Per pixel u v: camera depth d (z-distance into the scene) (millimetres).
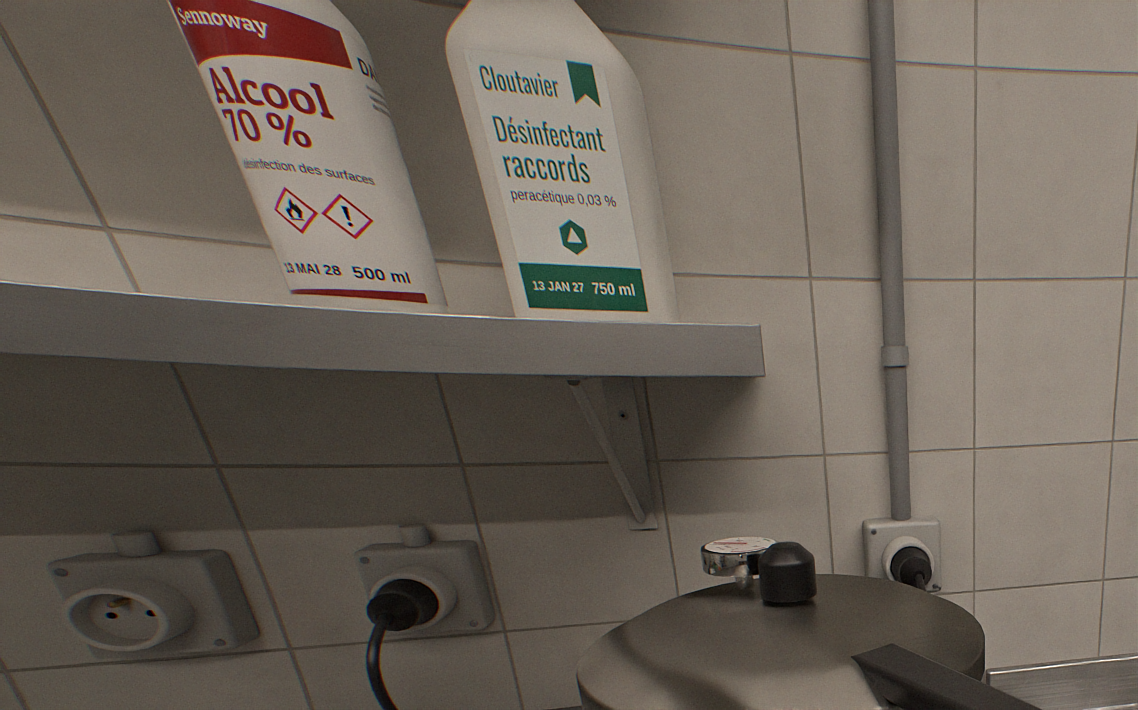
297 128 446
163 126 557
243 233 579
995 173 668
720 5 592
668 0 585
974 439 739
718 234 635
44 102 546
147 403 599
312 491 635
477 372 438
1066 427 757
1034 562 798
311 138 449
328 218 459
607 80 472
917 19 622
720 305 652
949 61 635
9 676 639
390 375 620
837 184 643
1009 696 318
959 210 671
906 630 400
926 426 724
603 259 496
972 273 689
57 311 400
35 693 646
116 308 403
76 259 569
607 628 719
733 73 606
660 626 410
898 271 652
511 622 699
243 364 418
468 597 654
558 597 700
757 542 466
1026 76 651
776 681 348
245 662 666
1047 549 797
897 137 625
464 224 599
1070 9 645
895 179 630
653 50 592
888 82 608
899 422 692
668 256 527
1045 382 737
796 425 697
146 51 546
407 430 634
